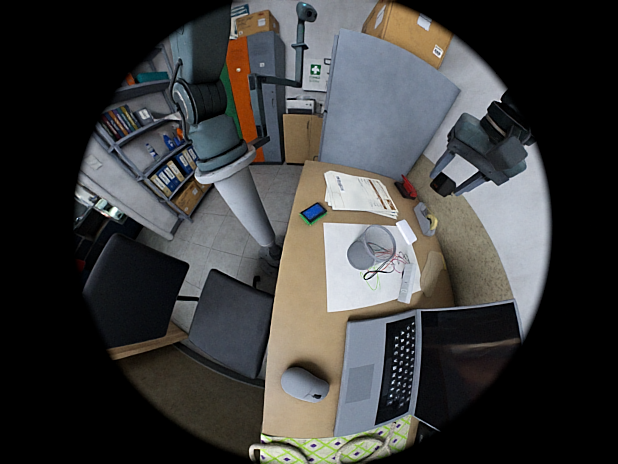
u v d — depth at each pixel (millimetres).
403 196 445
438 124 244
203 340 256
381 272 263
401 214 385
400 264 276
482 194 144
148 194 522
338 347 167
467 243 202
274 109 968
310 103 941
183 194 861
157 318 144
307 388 94
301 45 133
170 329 368
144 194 475
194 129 109
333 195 385
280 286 232
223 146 159
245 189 277
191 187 960
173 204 746
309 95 1024
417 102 213
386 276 257
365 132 411
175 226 951
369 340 163
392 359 130
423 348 122
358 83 228
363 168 595
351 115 354
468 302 147
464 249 212
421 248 310
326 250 286
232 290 417
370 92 248
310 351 160
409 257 289
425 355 108
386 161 520
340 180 437
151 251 170
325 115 379
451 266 255
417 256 292
